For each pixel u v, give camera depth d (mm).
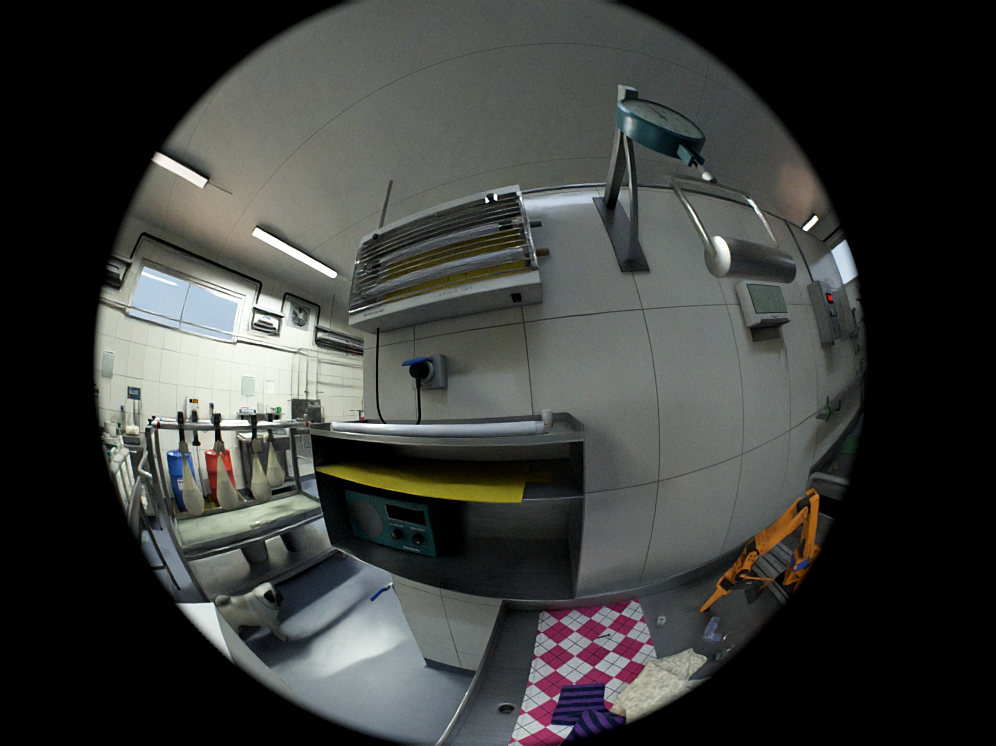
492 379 508
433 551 372
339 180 1424
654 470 376
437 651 410
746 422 302
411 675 313
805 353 204
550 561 333
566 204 513
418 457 532
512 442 285
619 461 405
